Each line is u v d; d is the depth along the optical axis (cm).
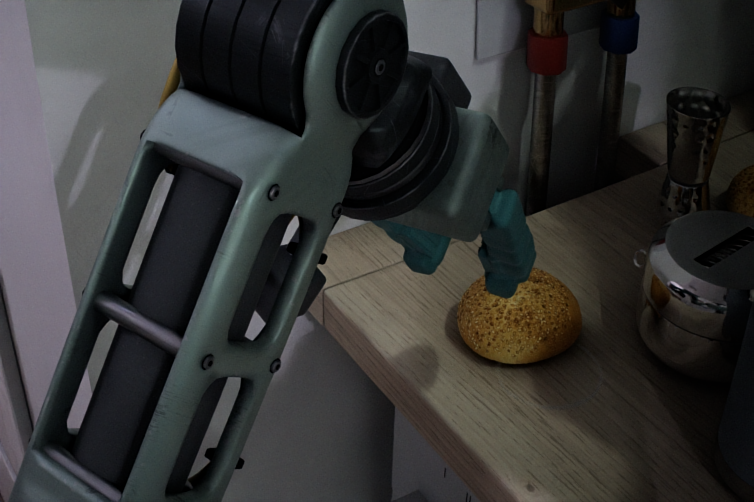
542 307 63.9
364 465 91.9
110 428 41.2
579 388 62.7
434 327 68.6
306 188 39.7
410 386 64.9
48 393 42.3
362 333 69.1
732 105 88.1
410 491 80.2
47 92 64.4
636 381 62.6
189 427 39.9
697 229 62.9
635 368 63.5
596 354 65.0
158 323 40.4
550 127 77.0
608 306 68.5
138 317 40.8
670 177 74.0
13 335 104.8
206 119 40.2
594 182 83.5
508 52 76.9
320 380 84.7
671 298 60.2
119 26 64.2
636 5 80.0
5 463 157.5
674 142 71.7
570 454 58.6
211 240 39.9
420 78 42.7
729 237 62.0
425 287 72.0
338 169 40.8
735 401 52.5
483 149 46.0
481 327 64.5
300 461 88.3
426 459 76.3
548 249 74.1
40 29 62.3
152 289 40.8
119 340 41.7
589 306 68.7
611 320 67.4
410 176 45.2
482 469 59.3
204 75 40.4
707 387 61.4
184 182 40.6
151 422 39.2
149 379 40.6
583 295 69.7
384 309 70.6
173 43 66.2
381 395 88.5
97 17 63.4
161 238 41.0
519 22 75.4
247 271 38.9
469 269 73.1
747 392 51.1
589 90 82.0
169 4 64.8
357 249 76.1
